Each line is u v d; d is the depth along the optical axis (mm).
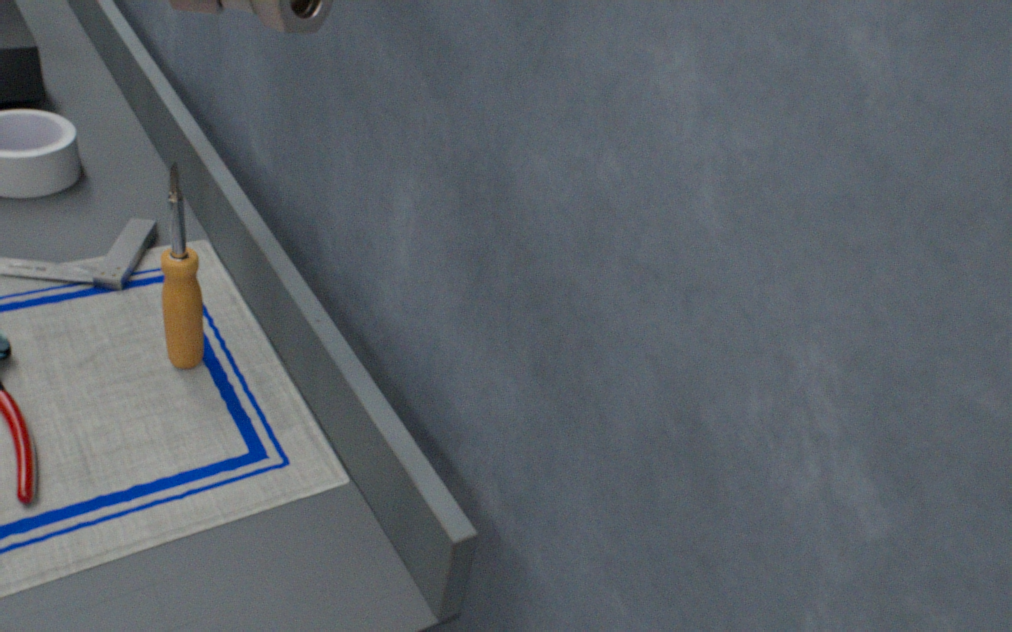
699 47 372
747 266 375
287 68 777
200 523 612
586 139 448
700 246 396
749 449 397
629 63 410
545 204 491
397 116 619
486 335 577
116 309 773
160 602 562
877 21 303
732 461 408
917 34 292
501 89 503
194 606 563
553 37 454
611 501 497
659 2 386
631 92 413
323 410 689
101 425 667
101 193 912
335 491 654
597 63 429
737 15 352
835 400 351
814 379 358
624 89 417
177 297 678
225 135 978
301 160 796
